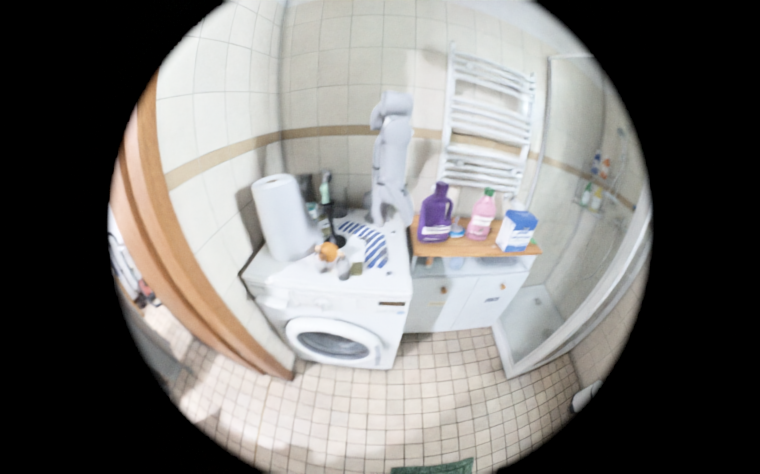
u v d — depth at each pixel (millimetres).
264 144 721
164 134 210
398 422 686
